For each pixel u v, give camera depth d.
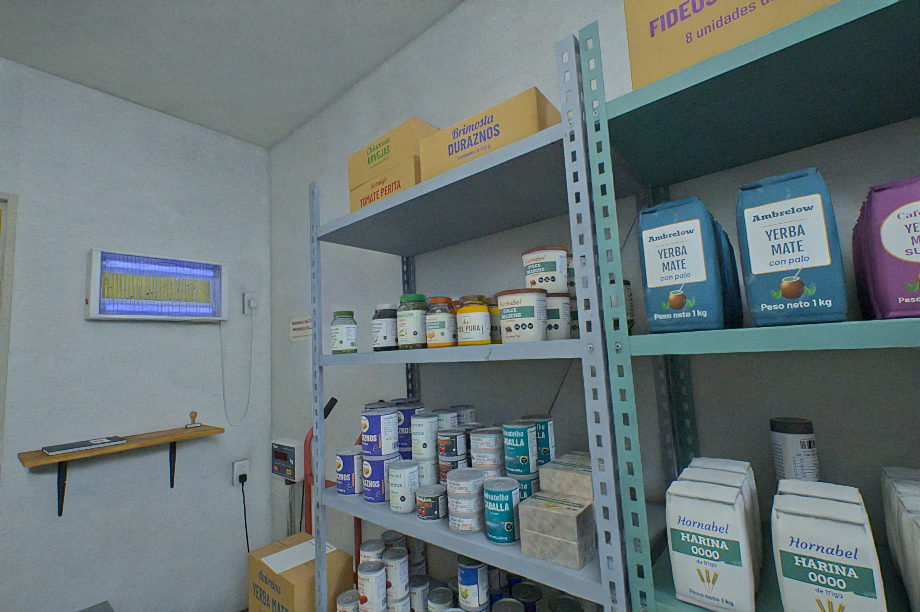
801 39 0.537
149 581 1.809
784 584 0.541
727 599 0.576
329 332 1.954
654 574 0.689
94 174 1.818
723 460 0.762
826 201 0.535
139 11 1.461
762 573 0.677
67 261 1.719
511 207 1.107
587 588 0.684
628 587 0.660
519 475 0.891
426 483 1.078
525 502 0.794
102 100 1.869
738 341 0.565
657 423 1.011
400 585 1.149
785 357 0.859
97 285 1.698
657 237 0.656
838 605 0.507
